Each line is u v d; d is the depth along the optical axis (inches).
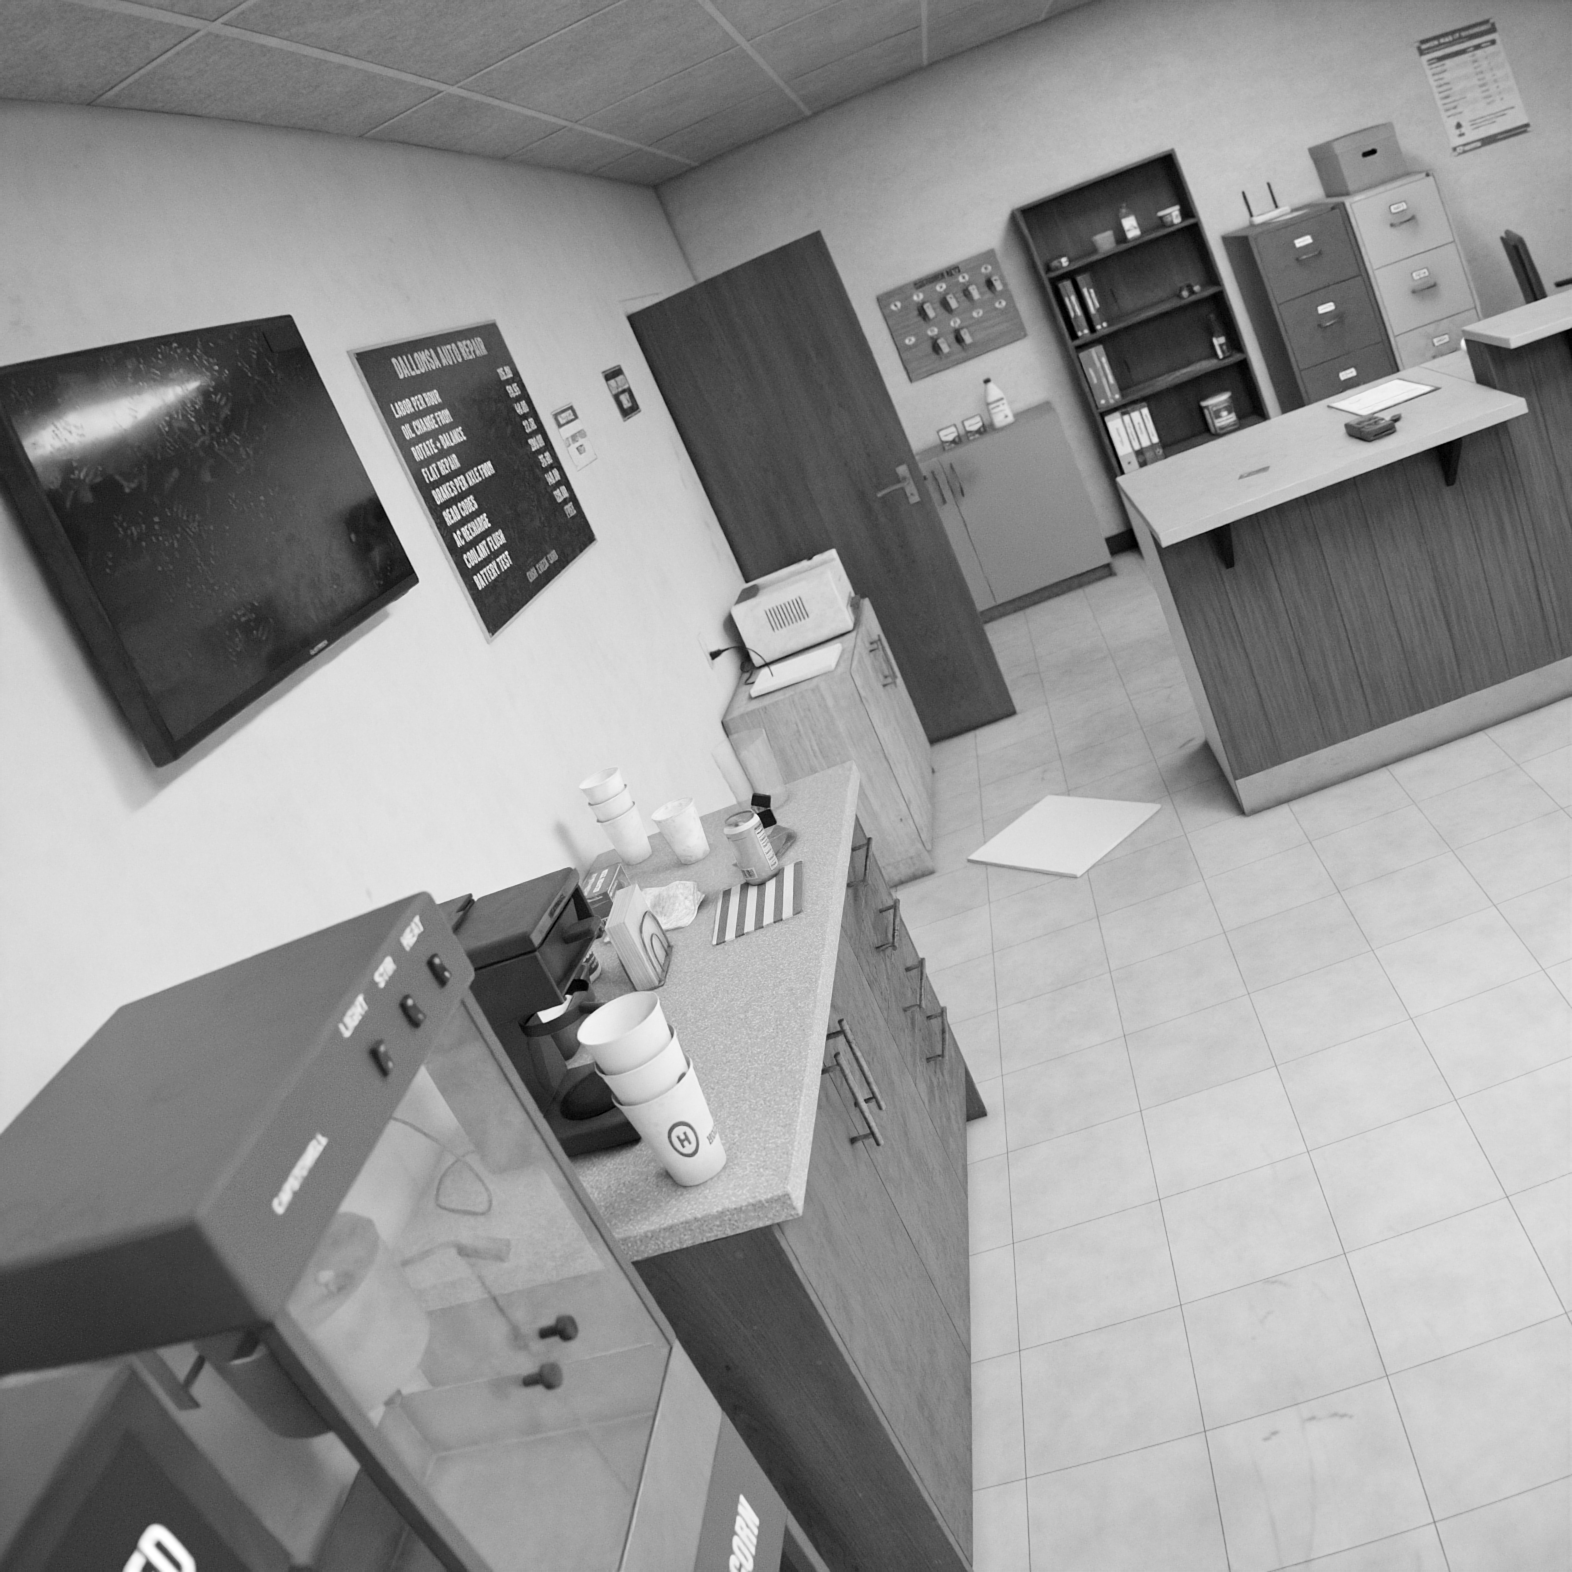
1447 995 109.64
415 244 126.16
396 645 96.69
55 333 68.66
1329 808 147.04
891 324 263.35
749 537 210.25
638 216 233.97
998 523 260.00
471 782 100.79
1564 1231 81.75
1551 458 135.32
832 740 170.39
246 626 72.88
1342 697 147.44
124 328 75.39
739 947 88.72
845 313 195.70
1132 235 244.19
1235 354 251.87
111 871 60.99
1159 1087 116.44
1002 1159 116.78
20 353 65.25
